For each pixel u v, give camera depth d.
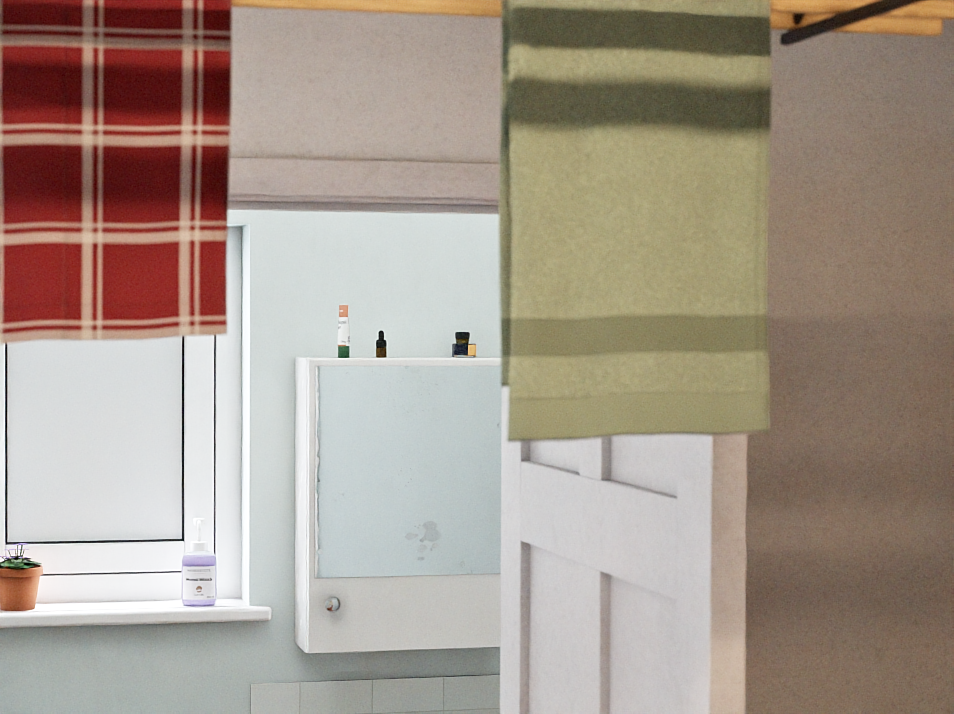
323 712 4.283
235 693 4.247
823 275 3.124
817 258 3.121
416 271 4.324
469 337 4.294
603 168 1.892
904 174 3.153
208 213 1.929
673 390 1.909
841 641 3.141
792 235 3.111
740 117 1.926
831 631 3.136
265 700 4.254
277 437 4.259
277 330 4.256
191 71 1.919
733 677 2.185
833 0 1.958
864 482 3.145
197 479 4.346
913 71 3.154
